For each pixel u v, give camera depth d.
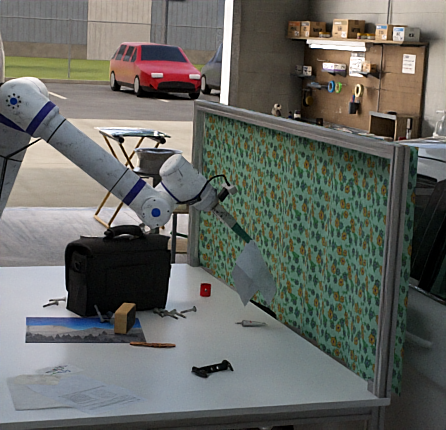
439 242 3.567
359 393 3.275
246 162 4.447
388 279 3.178
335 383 3.360
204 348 3.663
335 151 3.639
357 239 3.496
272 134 4.168
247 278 3.919
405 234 3.211
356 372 3.472
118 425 3.000
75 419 2.947
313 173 3.812
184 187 3.699
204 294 4.380
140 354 3.558
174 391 3.207
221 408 3.081
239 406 3.106
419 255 3.604
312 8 11.129
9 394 3.108
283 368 3.486
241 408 3.099
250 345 3.727
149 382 3.278
